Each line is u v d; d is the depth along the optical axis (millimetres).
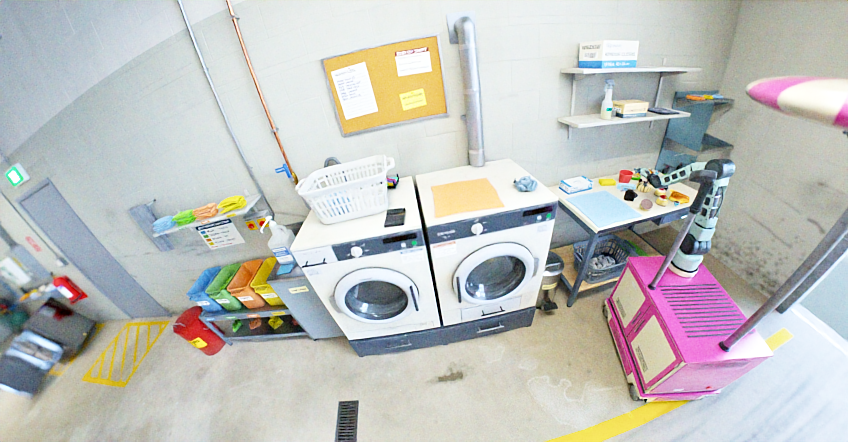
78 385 1586
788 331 958
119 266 1916
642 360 1064
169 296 2224
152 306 2322
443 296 1416
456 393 1431
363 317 1420
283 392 1579
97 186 1433
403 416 1360
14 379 1223
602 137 1596
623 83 1371
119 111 1177
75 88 1020
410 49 1227
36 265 1771
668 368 853
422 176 1576
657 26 1144
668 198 1289
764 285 1233
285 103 1338
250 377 1702
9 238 1521
